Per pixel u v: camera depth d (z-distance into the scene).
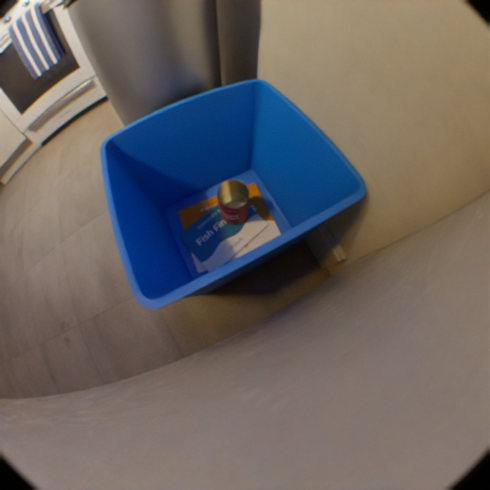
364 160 0.242
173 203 0.560
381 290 0.126
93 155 0.643
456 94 0.071
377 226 0.278
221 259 0.510
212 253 0.514
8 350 0.366
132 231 0.269
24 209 0.578
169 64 0.245
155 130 0.324
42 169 0.644
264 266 0.519
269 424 0.055
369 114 0.189
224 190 0.485
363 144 0.228
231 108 0.366
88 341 0.441
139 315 0.475
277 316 0.290
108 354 0.435
